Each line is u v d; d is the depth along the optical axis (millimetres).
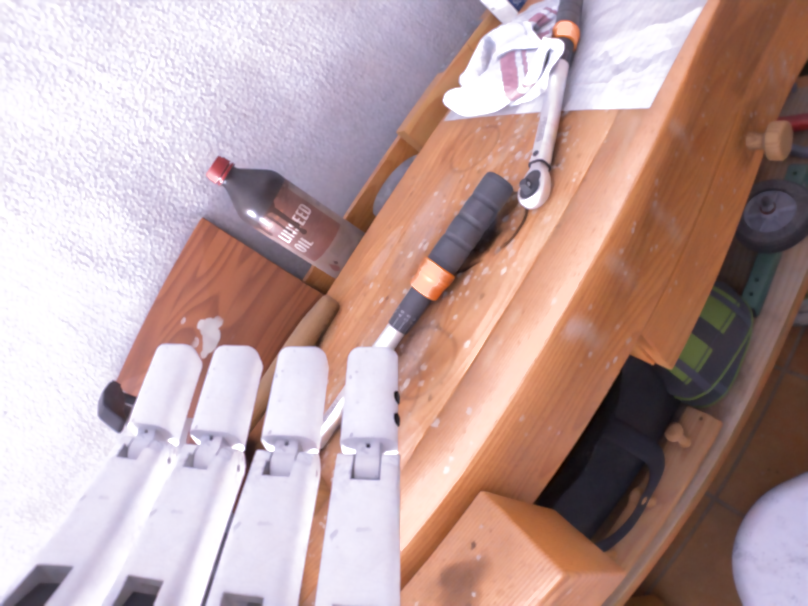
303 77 599
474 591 186
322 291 650
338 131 643
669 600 677
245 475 403
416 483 259
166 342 586
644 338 291
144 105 510
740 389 489
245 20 536
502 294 288
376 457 97
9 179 448
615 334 267
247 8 531
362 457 97
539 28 447
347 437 99
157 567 63
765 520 402
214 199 592
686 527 735
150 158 536
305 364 113
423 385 304
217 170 480
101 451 592
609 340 265
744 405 474
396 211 497
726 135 282
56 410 546
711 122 268
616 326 265
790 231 448
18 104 435
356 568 68
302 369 112
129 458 92
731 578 623
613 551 494
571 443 277
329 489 325
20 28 416
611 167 263
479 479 246
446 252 320
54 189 479
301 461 93
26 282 488
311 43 586
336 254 551
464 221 317
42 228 483
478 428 245
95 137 491
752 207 519
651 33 289
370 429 100
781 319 480
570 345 249
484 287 307
